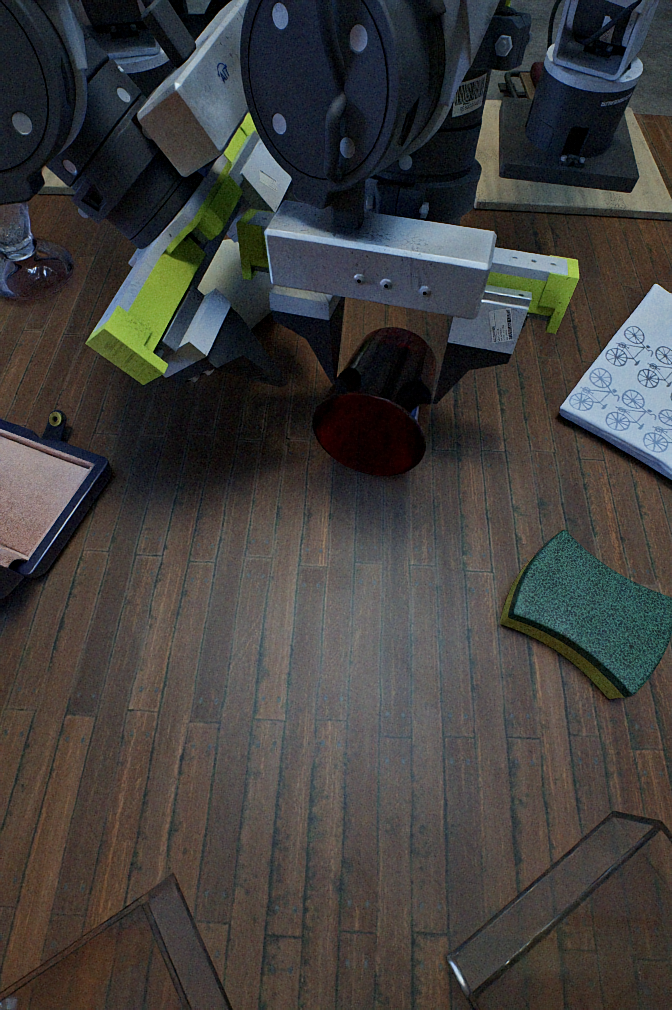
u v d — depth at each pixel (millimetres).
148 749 280
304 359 410
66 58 173
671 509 352
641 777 276
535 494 356
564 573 301
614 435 360
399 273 190
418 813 267
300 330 305
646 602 293
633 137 552
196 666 301
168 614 315
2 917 244
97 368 404
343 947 241
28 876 252
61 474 344
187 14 1187
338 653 305
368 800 270
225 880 253
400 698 294
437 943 242
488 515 348
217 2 1430
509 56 180
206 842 260
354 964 238
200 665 301
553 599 293
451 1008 231
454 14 152
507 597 319
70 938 241
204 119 171
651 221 499
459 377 305
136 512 346
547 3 2427
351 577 327
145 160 217
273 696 293
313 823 265
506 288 256
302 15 142
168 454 368
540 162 499
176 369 258
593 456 371
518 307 254
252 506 349
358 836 262
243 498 352
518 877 254
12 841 259
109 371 403
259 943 241
